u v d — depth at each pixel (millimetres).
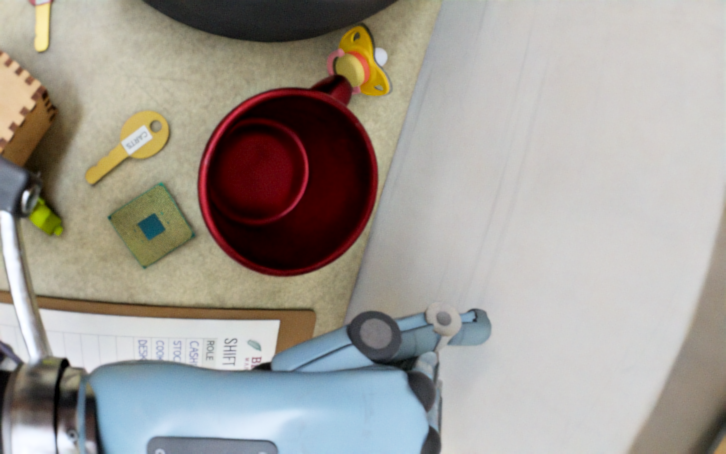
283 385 95
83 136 134
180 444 72
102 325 159
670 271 113
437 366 157
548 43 176
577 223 151
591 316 138
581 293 144
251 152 195
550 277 158
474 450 169
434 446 107
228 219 196
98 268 156
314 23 151
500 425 161
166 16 142
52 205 131
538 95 178
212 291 206
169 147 168
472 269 198
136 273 172
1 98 74
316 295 258
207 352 208
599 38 149
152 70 148
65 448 51
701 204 105
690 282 105
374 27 224
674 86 116
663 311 112
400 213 260
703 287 100
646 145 127
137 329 174
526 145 181
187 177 179
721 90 97
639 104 131
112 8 121
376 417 97
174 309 189
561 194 160
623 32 137
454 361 195
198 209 188
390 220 268
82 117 131
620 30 138
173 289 189
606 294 134
